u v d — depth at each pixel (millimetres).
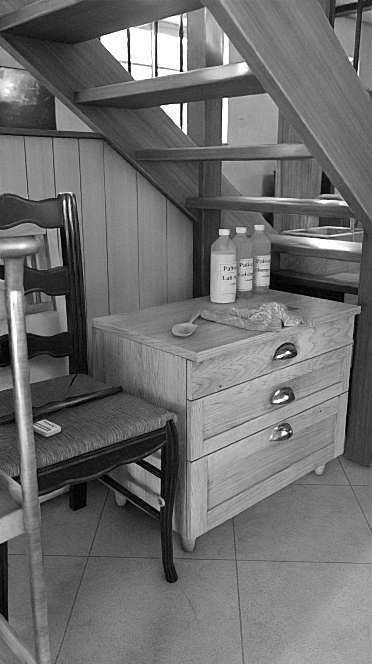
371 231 1830
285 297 1941
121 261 2237
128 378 1575
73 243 1559
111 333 1597
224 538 1646
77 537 1649
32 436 808
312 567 1526
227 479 1570
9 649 1050
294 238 2541
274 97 1409
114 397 1445
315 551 1590
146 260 2321
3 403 1412
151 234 2312
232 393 1499
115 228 2187
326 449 1890
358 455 2057
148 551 1589
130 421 1310
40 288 1531
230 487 1587
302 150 1615
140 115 2129
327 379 1822
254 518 1741
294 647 1270
